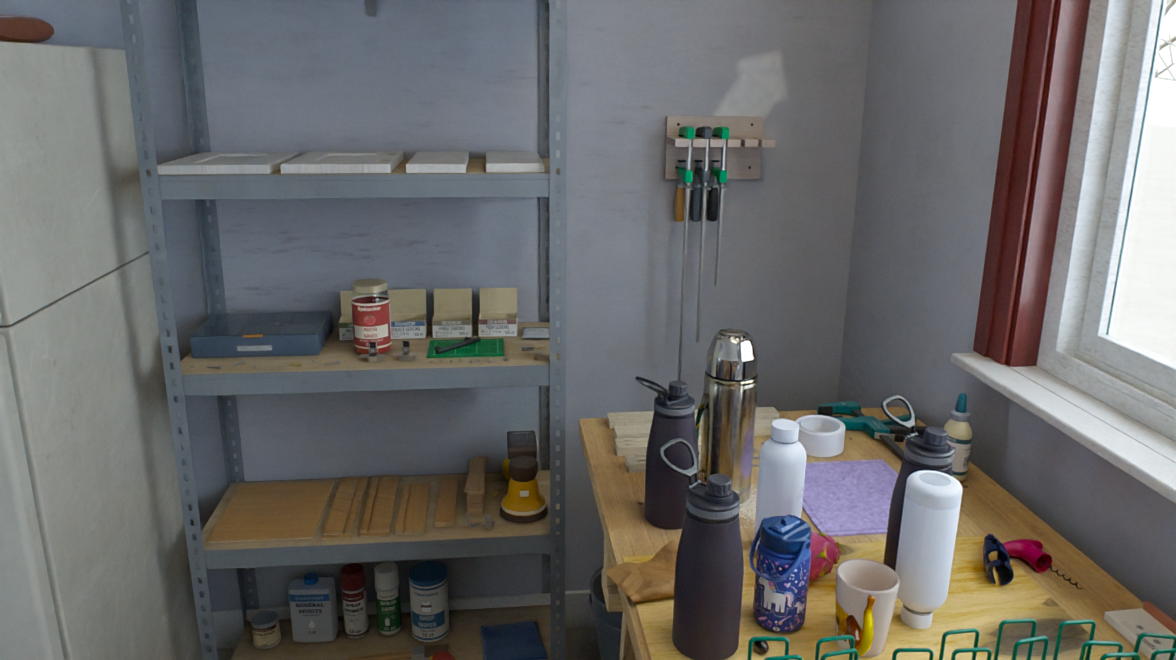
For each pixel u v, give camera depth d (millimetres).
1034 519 1480
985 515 1493
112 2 1971
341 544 2006
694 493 1095
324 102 2085
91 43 1988
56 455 1542
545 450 2385
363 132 2114
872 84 2189
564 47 1769
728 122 2194
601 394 2369
